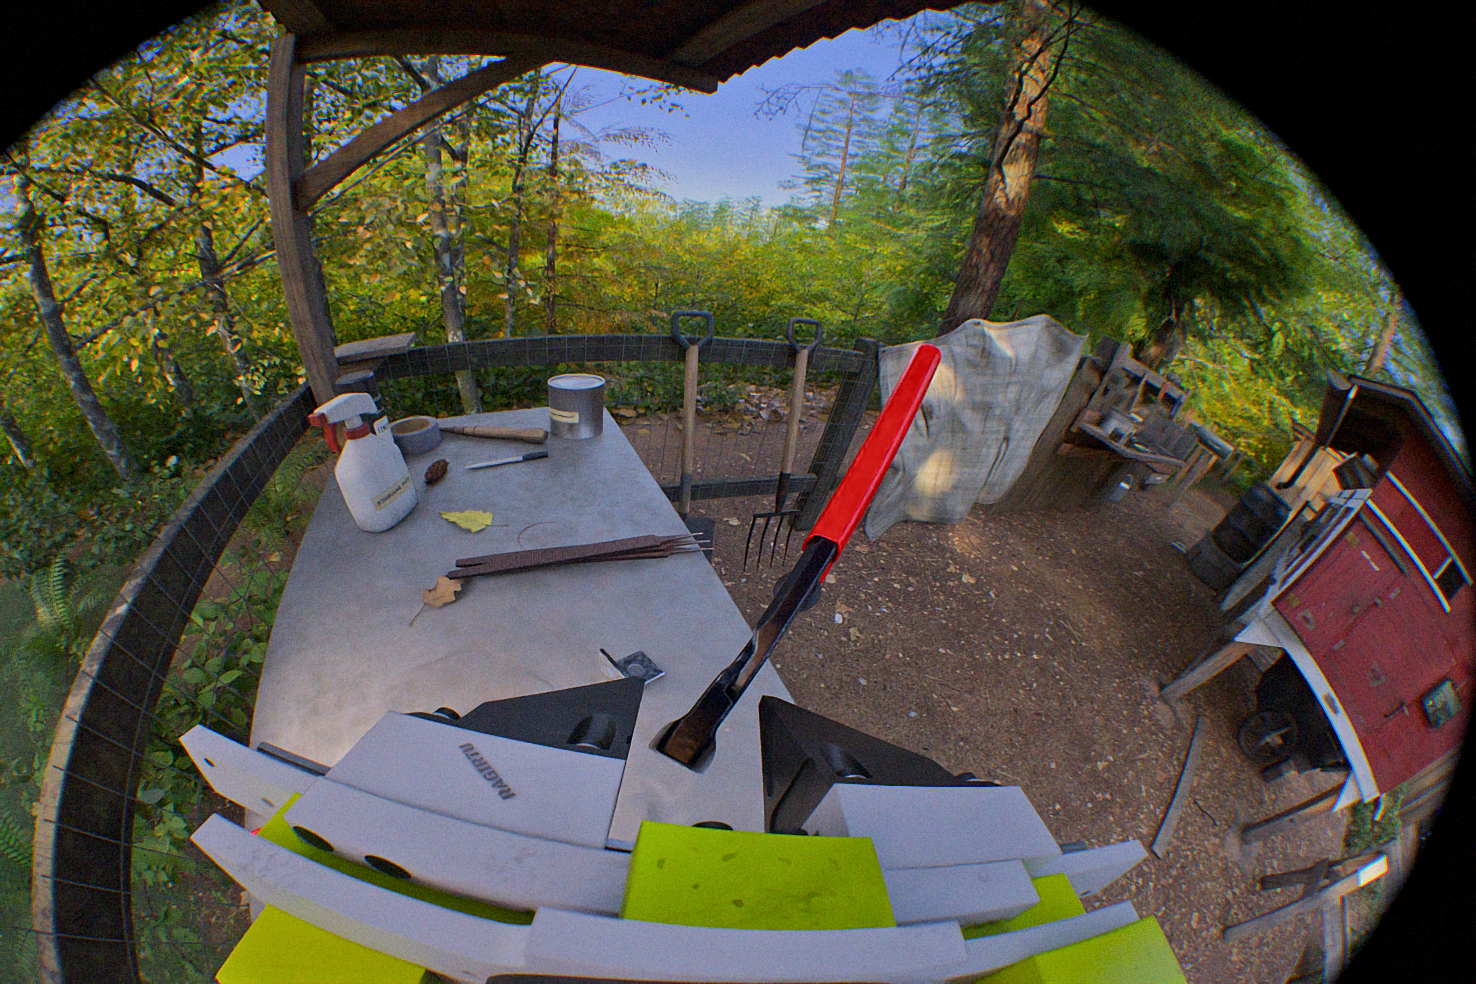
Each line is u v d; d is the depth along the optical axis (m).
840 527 0.130
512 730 0.078
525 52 0.259
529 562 0.530
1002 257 1.999
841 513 0.131
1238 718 1.226
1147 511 2.967
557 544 0.588
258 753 0.063
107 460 1.940
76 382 1.231
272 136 0.249
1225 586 1.875
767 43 0.229
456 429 0.800
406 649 0.448
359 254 1.417
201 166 0.794
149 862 0.399
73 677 1.027
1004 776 1.153
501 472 0.713
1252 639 0.896
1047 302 2.928
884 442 0.134
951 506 1.933
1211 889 0.610
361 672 0.421
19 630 1.083
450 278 1.789
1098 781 1.099
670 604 0.523
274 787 0.057
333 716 0.379
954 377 1.363
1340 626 0.426
